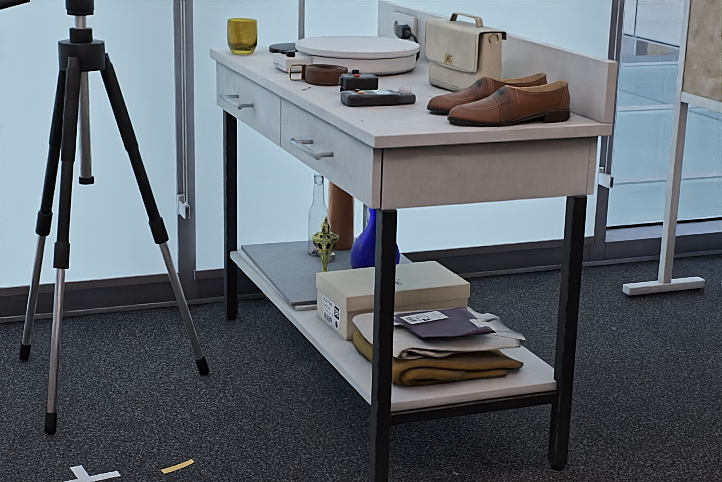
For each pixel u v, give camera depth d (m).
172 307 3.672
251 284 3.757
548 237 4.043
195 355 3.171
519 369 2.737
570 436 2.894
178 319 3.576
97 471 2.671
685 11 3.671
